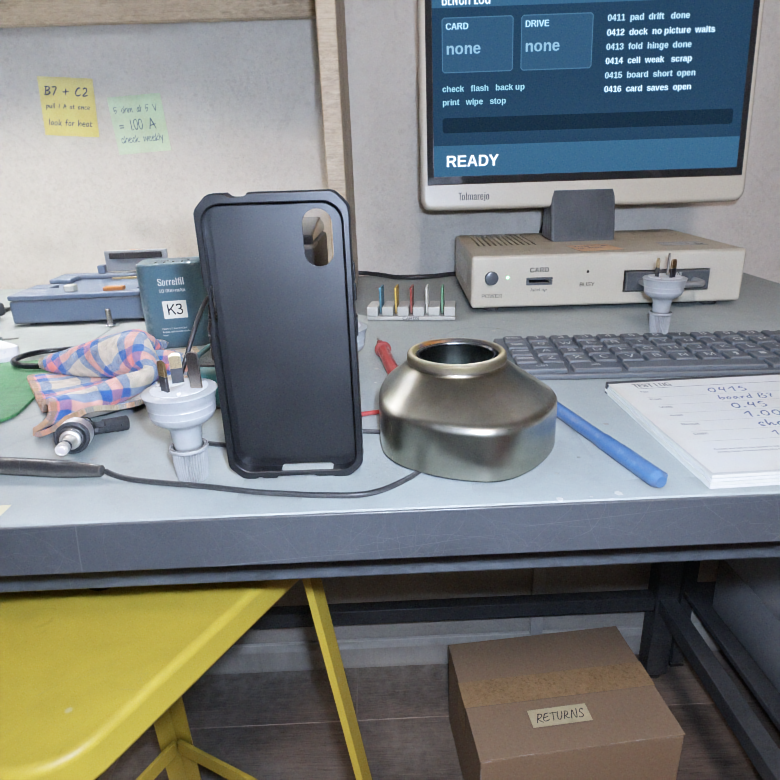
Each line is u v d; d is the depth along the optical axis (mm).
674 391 428
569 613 1117
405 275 903
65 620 431
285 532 312
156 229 931
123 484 344
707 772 995
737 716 872
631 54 716
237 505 319
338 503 318
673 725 885
